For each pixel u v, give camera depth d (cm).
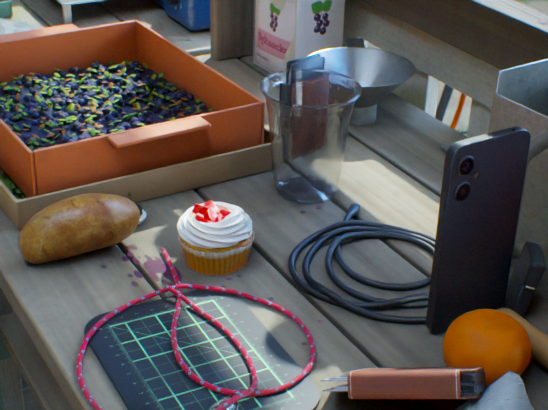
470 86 116.3
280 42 128.8
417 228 98.3
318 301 86.9
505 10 106.6
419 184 106.4
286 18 126.3
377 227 96.7
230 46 136.3
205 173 103.9
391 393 70.3
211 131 103.7
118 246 95.3
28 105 115.3
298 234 96.6
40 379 125.8
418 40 123.0
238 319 83.6
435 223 99.3
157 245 94.1
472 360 74.4
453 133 118.0
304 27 125.4
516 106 87.2
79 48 124.9
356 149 113.5
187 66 118.2
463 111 316.3
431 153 113.1
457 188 76.6
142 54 128.0
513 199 80.8
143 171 101.3
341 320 84.4
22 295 86.3
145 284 88.3
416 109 123.9
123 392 75.0
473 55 111.5
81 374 76.6
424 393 69.6
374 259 93.0
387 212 100.9
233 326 82.7
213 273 89.6
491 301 84.9
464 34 112.0
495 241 81.9
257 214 99.8
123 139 96.8
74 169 97.0
